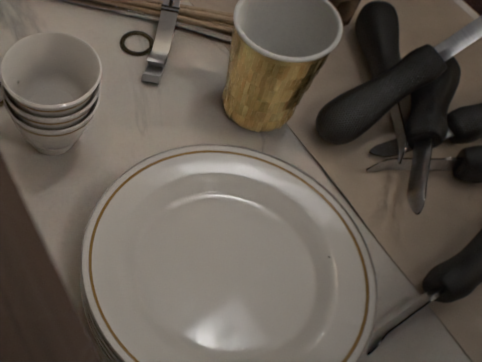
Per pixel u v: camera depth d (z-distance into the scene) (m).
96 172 0.492
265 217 0.436
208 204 0.440
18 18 0.578
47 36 0.459
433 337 0.430
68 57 0.468
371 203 0.482
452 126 0.504
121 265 0.406
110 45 0.563
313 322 0.394
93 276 0.399
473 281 0.422
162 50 0.554
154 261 0.416
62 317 0.083
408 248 0.464
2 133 0.509
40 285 0.085
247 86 0.474
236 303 0.402
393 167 0.496
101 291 0.394
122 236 0.417
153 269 0.413
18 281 0.085
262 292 0.406
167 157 0.448
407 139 0.483
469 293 0.423
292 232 0.430
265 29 0.501
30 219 0.090
